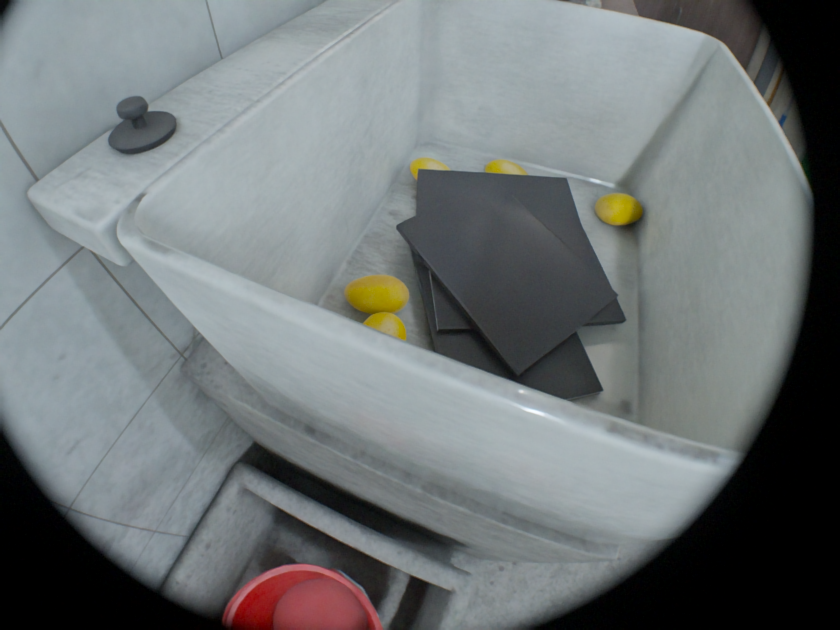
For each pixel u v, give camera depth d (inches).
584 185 24.48
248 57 13.69
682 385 12.13
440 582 19.20
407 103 23.21
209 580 21.43
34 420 10.14
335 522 21.46
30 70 8.01
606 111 21.55
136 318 13.62
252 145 11.17
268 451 27.97
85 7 8.78
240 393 15.84
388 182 23.70
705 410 10.34
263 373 10.49
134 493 15.41
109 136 9.64
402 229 19.22
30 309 9.61
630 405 14.65
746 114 12.76
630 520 7.48
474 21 21.44
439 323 16.58
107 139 10.05
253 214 12.05
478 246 18.55
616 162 23.24
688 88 18.58
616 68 19.82
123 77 10.56
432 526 20.94
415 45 21.88
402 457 11.44
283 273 14.71
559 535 11.92
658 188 19.92
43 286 9.88
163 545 18.26
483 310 16.43
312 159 14.54
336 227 18.18
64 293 10.59
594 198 23.58
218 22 13.27
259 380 11.67
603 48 19.47
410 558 20.04
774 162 10.40
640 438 4.69
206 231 10.30
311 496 31.86
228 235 11.20
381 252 20.67
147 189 8.47
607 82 20.50
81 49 9.10
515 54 21.71
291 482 32.65
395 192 24.15
